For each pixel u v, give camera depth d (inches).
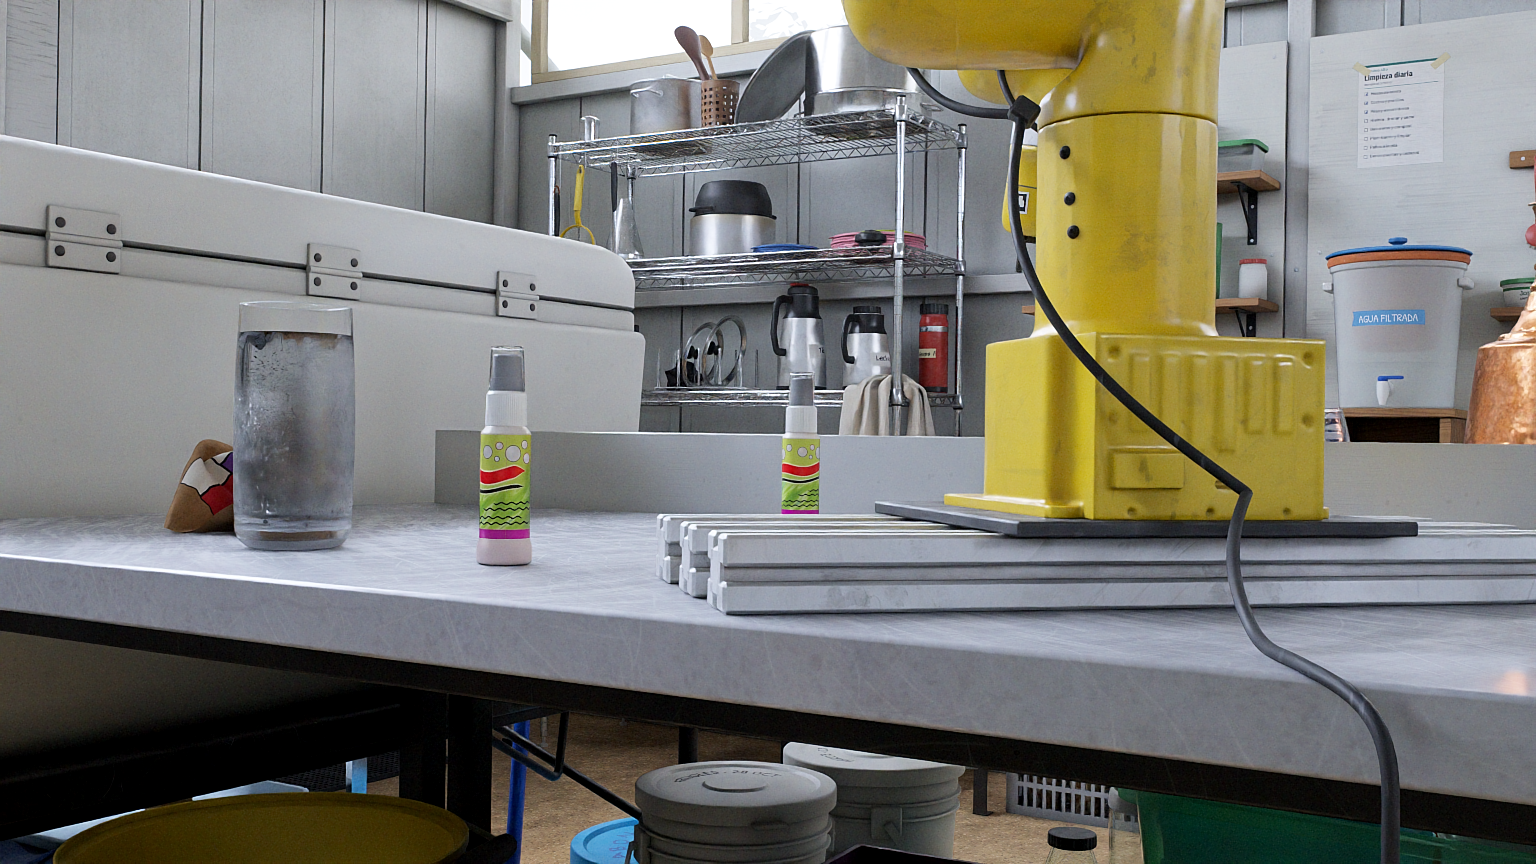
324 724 53.79
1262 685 17.55
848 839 66.19
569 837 141.09
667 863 60.07
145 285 47.98
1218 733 17.82
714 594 22.93
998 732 19.31
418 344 58.21
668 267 172.70
